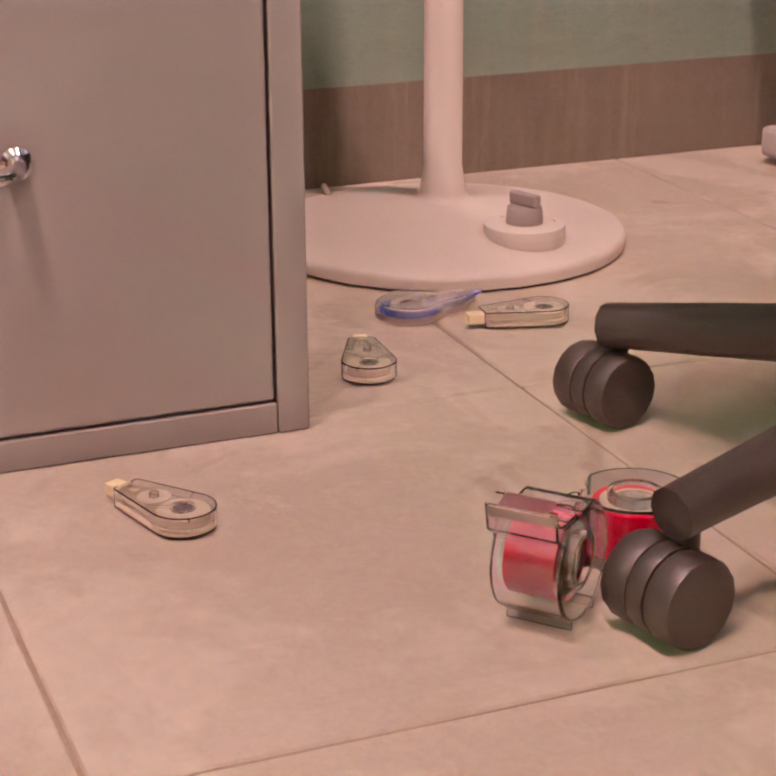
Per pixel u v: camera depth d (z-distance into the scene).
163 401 1.163
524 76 1.878
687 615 0.906
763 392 1.273
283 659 0.913
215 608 0.966
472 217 1.587
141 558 1.024
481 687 0.886
